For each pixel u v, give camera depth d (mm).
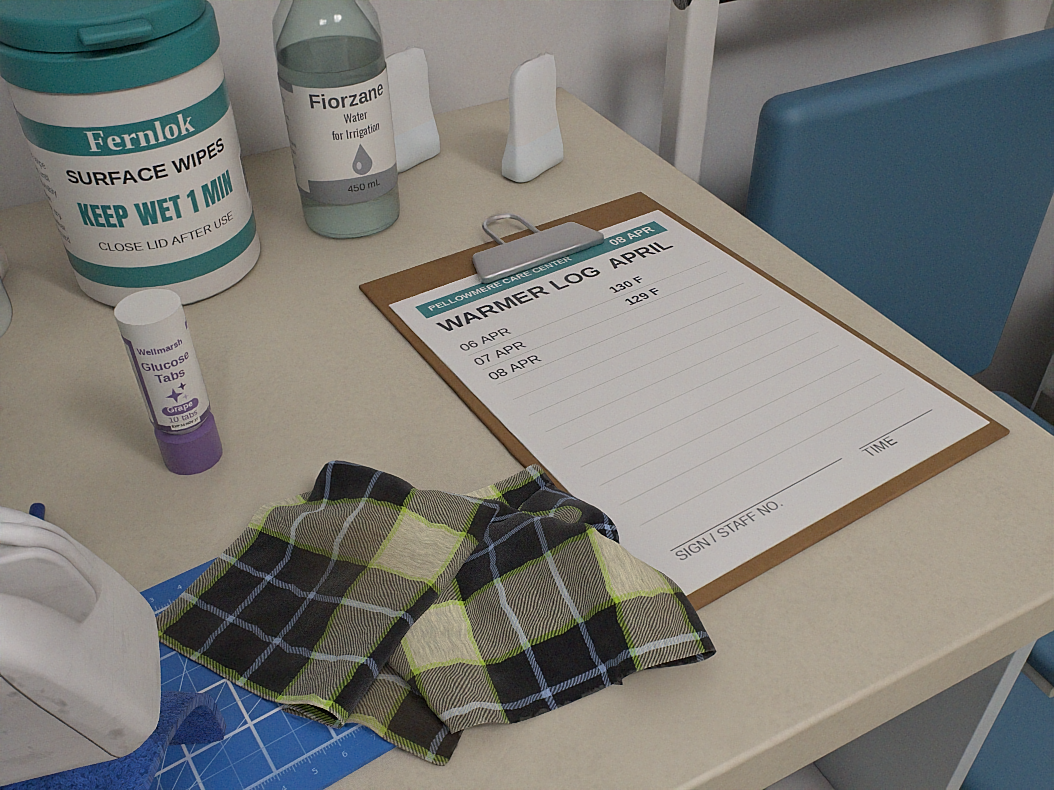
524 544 430
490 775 376
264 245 683
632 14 887
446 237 688
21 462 516
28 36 514
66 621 200
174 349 461
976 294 1081
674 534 464
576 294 622
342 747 383
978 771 823
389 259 666
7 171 717
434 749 382
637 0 881
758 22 958
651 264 648
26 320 616
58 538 185
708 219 702
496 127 827
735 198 1080
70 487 501
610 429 522
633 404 538
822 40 1009
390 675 402
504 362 569
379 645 394
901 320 1042
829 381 551
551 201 726
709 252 659
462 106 860
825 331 588
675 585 421
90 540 472
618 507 478
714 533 464
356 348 589
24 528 180
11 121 700
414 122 756
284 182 755
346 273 654
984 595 439
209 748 383
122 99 535
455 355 574
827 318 598
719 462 501
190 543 470
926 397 539
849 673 409
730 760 380
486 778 375
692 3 779
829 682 406
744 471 496
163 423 484
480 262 642
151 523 480
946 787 669
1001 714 863
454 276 642
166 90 546
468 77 847
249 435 529
